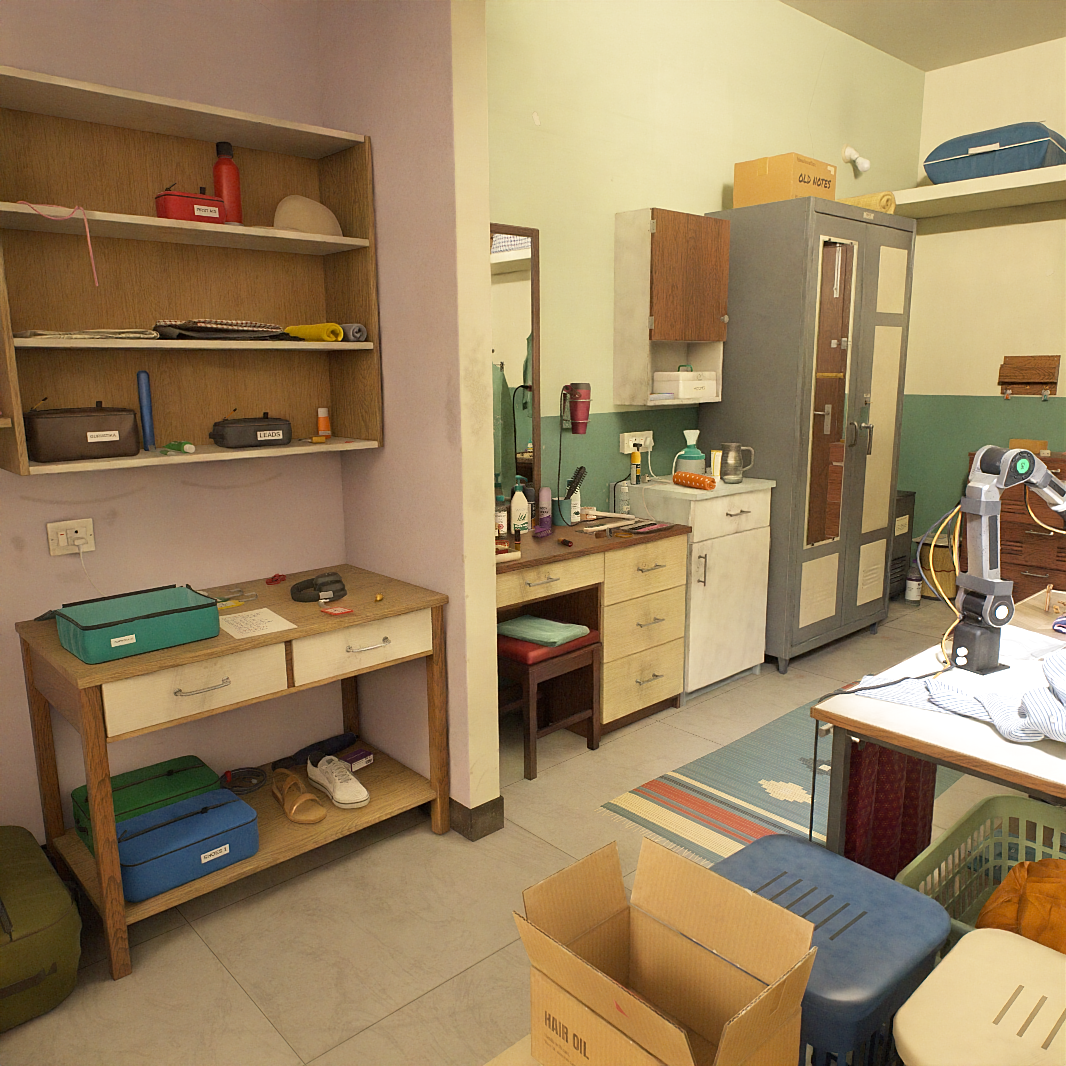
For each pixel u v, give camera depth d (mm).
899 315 3979
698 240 3460
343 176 2456
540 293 3208
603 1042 1000
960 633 1720
